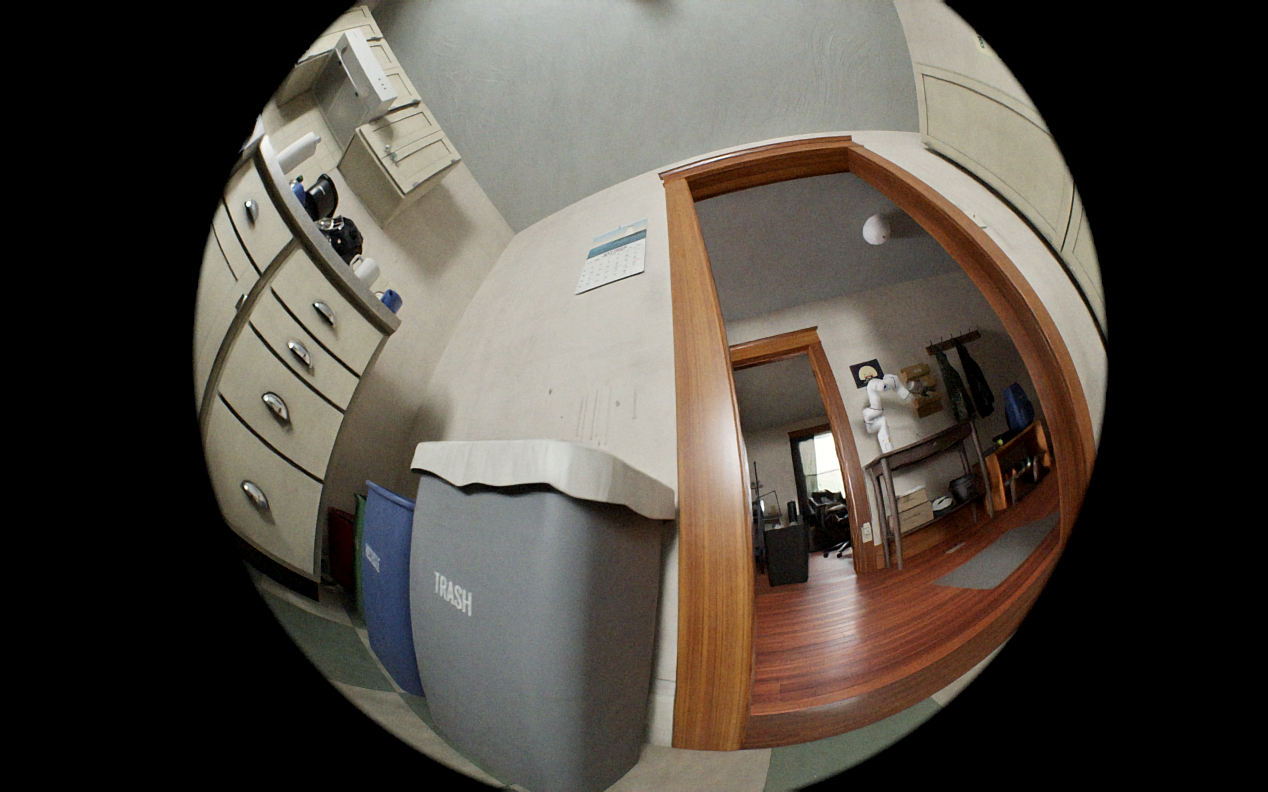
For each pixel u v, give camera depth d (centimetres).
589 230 138.8
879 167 84.6
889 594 61.1
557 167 166.1
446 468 27.2
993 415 108.5
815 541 327.9
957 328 166.0
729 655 25.2
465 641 14.7
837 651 36.5
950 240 56.8
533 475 22.6
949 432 112.8
